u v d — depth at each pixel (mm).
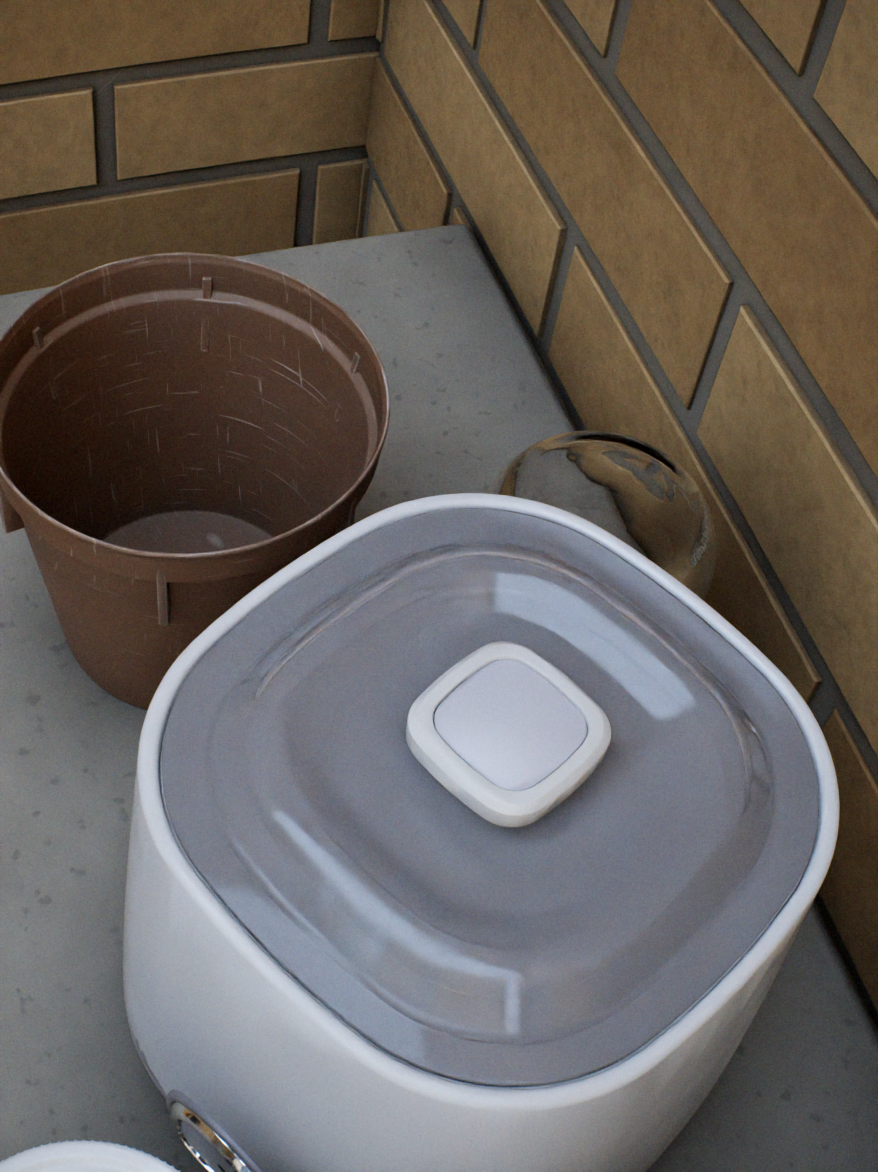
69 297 520
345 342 527
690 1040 332
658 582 401
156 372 561
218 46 791
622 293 602
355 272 708
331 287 700
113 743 551
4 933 504
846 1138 494
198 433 584
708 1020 332
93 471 574
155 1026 406
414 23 754
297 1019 326
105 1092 477
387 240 723
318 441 559
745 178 496
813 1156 489
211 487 604
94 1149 344
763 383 513
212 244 900
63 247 863
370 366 515
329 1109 344
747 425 529
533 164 663
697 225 539
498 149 687
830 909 540
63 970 499
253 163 866
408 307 698
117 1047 486
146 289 537
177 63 794
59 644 573
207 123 829
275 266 704
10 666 565
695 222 539
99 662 541
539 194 656
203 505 611
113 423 567
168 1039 402
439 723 346
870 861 510
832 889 536
